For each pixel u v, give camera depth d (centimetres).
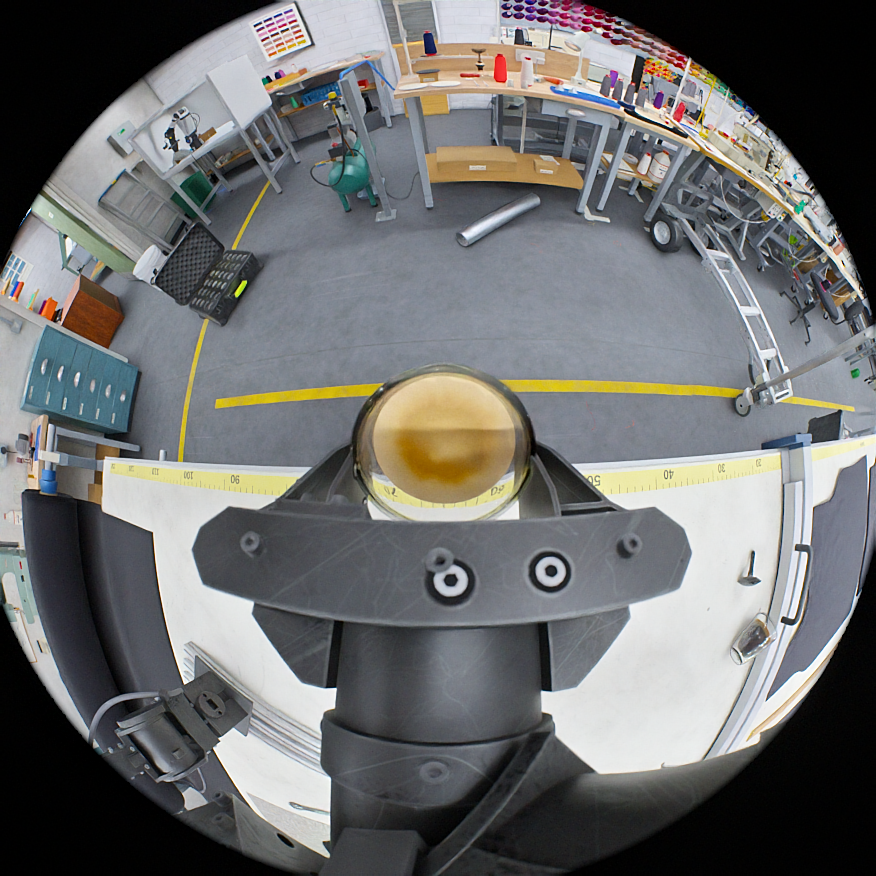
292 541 5.4
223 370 139.5
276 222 159.1
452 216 139.5
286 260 148.3
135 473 34.6
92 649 22.2
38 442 56.2
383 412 10.9
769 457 23.2
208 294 134.6
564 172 116.7
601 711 21.2
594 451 110.6
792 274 86.7
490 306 126.4
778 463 22.6
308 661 6.1
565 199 135.3
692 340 111.8
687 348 111.6
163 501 32.7
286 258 148.7
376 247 140.6
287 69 96.1
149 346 158.2
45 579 16.9
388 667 5.1
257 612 6.9
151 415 144.6
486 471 11.7
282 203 163.9
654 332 115.3
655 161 81.8
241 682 26.7
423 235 138.7
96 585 34.7
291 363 133.5
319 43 74.3
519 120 114.6
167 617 29.6
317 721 24.9
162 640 28.9
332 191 158.0
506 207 126.9
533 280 126.6
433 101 159.9
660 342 114.1
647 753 17.0
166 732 10.4
